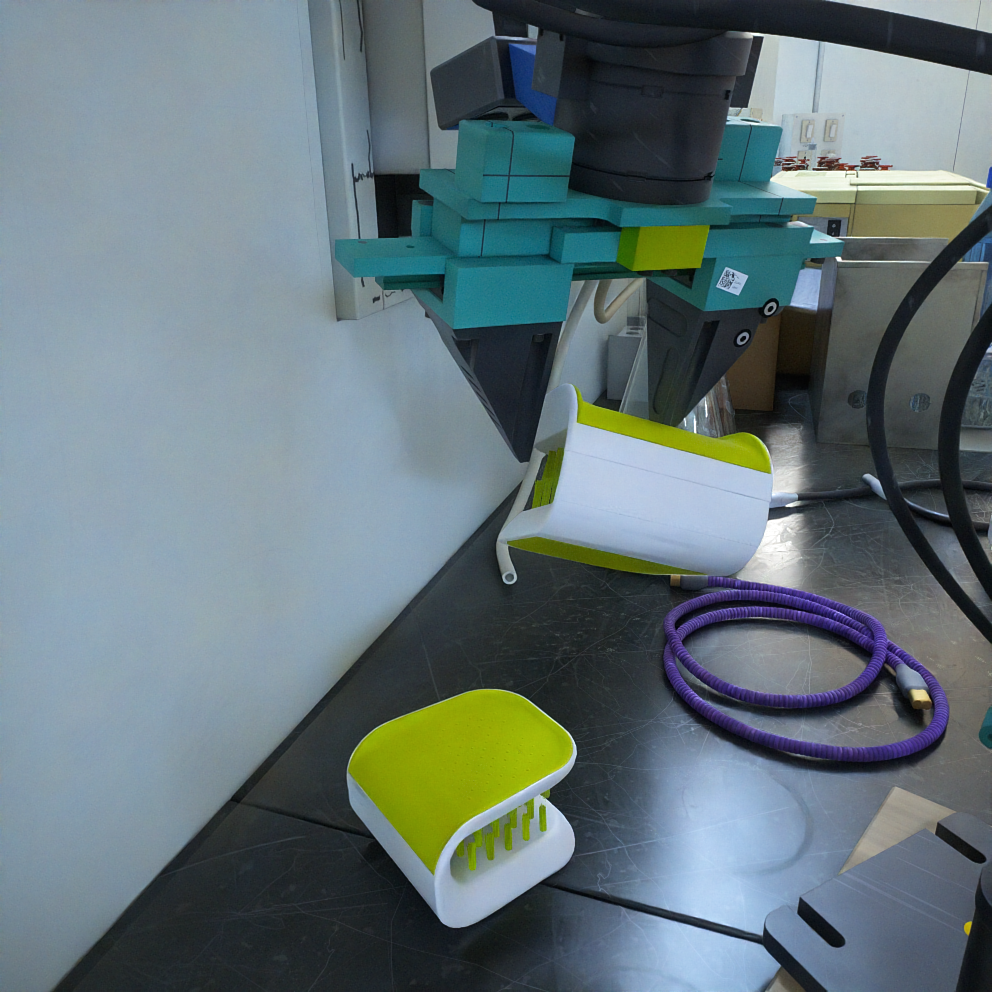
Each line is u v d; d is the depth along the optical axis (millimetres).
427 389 649
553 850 415
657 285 352
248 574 465
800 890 403
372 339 562
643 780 473
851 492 816
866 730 507
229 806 462
